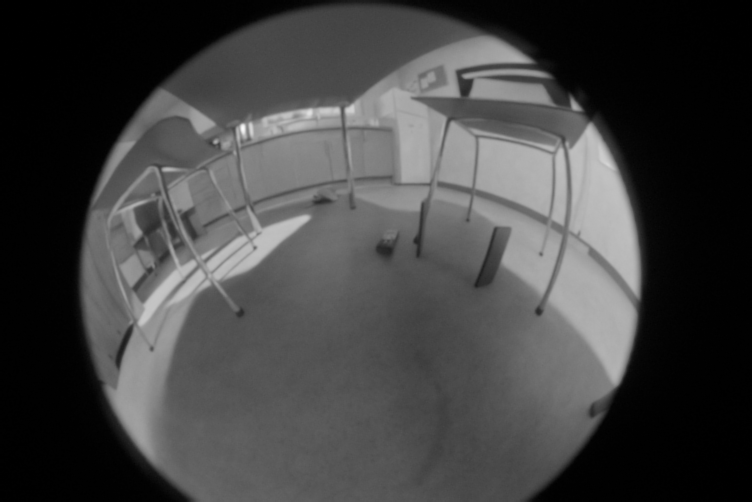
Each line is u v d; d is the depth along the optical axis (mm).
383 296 330
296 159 1427
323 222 780
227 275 471
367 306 312
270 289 381
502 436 80
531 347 168
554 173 167
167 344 212
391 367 211
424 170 1990
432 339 238
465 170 1512
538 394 98
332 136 1401
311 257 492
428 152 1818
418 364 208
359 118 1704
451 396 158
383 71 230
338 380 201
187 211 1230
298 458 103
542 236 578
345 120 596
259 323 292
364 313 299
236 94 169
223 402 148
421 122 1473
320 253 506
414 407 158
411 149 1722
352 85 339
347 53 123
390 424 144
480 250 450
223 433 103
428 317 275
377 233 595
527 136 152
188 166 224
